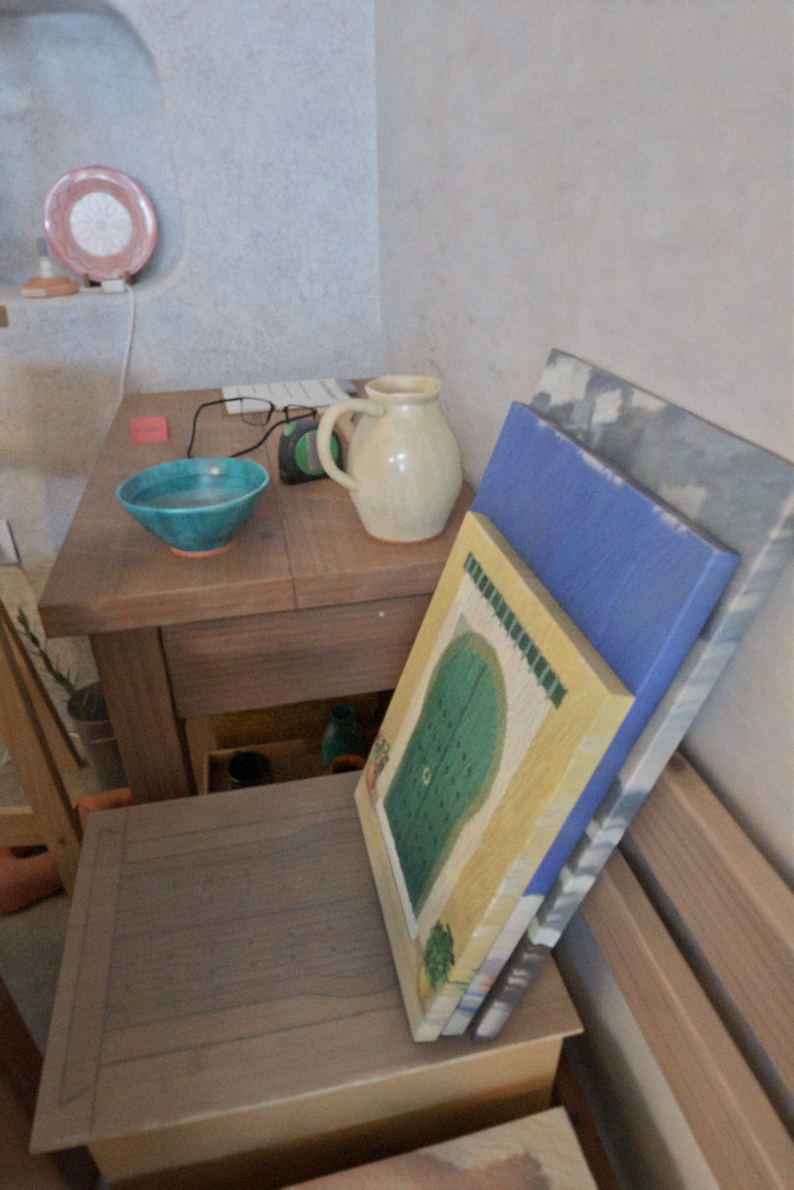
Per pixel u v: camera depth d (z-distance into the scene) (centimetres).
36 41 110.0
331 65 106.2
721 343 38.6
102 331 117.4
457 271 81.2
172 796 77.1
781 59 31.7
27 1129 67.0
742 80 34.3
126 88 115.6
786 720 37.1
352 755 103.0
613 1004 62.3
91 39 111.4
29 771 83.8
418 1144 54.6
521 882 42.7
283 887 60.7
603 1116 67.1
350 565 67.0
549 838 41.3
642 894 48.2
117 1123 45.0
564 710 40.1
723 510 36.1
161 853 63.9
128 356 120.1
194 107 105.2
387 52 99.4
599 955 64.2
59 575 66.0
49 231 119.2
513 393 69.1
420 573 67.8
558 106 53.0
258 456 93.3
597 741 38.2
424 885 51.9
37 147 116.8
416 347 103.4
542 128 56.1
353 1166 54.4
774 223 33.6
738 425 38.1
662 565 37.1
